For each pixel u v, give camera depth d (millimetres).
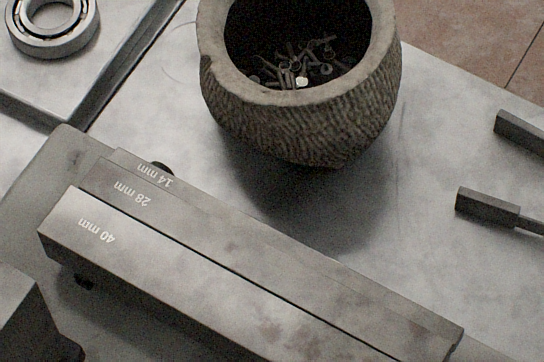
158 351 900
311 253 896
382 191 1077
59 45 1133
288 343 839
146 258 871
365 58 969
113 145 1108
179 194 922
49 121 1112
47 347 848
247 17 1084
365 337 851
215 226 893
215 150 1102
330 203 1074
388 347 847
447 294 1032
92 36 1155
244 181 1087
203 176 1091
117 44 1153
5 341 785
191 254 871
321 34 1111
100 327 910
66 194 896
